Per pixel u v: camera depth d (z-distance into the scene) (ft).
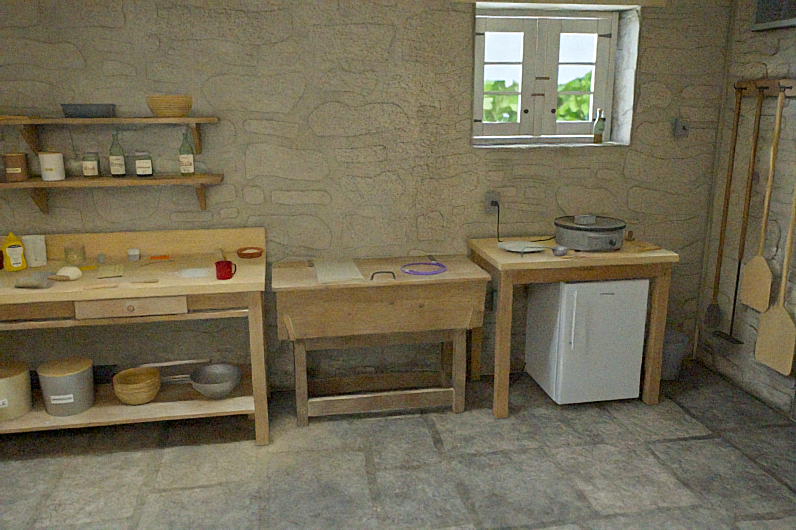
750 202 13.007
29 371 11.081
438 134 12.797
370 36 12.118
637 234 14.080
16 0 10.993
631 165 13.631
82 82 11.490
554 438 11.524
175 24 11.510
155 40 11.504
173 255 12.326
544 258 11.724
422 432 11.744
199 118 11.159
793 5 12.732
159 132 11.892
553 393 12.657
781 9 11.897
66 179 11.356
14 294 9.925
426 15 12.202
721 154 13.799
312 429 11.869
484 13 13.232
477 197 13.252
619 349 12.407
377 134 12.606
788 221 12.099
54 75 11.388
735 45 13.220
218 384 11.261
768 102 12.406
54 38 11.257
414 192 13.001
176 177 11.592
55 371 10.841
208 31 11.619
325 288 11.039
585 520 9.303
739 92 12.822
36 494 9.948
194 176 11.732
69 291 10.055
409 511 9.497
